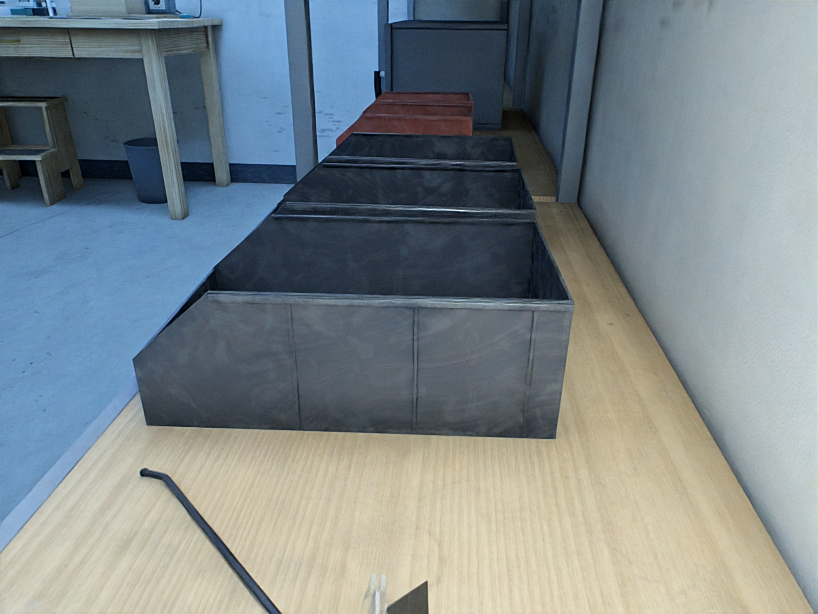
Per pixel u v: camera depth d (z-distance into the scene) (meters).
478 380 0.424
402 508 0.381
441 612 0.315
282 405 0.440
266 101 3.108
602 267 0.741
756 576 0.337
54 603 0.318
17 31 2.427
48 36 2.427
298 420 0.444
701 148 0.506
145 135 3.231
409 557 0.347
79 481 0.400
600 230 0.846
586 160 0.958
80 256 2.305
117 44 2.425
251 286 0.585
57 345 1.700
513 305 0.395
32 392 1.493
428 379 0.425
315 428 0.448
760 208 0.404
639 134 0.682
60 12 2.998
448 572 0.338
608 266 0.744
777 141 0.385
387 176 0.741
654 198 0.621
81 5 2.603
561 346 0.410
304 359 0.423
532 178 1.130
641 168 0.669
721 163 0.466
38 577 0.332
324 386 0.432
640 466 0.418
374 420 0.443
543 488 0.398
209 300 0.402
